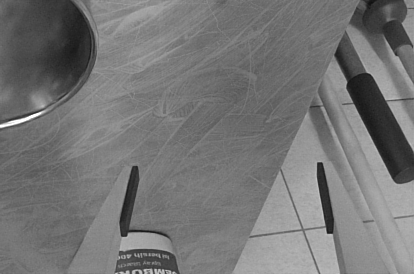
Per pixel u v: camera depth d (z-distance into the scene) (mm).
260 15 403
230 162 525
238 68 437
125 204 223
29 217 516
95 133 454
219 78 440
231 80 445
